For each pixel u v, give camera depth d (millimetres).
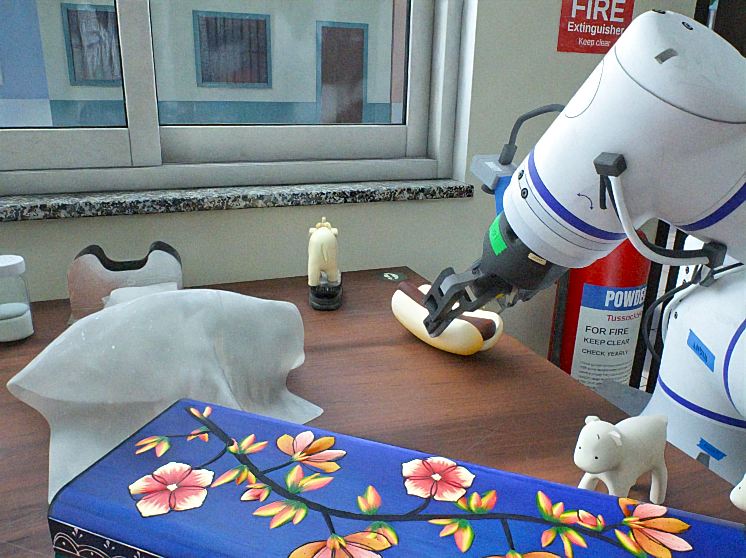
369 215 917
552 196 415
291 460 293
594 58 979
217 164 864
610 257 923
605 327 956
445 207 962
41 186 773
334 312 717
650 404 691
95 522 255
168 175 828
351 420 486
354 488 274
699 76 327
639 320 977
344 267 928
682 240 1159
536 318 1107
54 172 774
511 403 518
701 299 590
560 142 403
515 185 451
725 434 593
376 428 475
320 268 716
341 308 730
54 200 738
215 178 853
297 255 893
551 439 465
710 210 375
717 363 547
